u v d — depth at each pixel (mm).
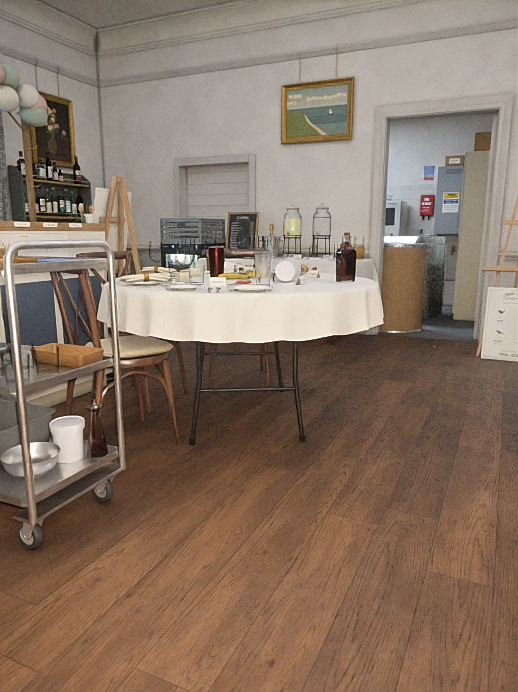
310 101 5110
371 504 1988
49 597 1476
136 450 2473
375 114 4903
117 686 1187
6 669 1233
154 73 5796
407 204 7791
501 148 4505
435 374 3823
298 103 5163
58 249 2991
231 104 5485
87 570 1594
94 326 2191
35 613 1414
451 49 4539
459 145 7425
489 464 2335
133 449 2484
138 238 6310
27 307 2836
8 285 1449
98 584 1531
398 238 6115
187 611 1423
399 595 1489
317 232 4863
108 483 1971
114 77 6023
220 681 1201
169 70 5712
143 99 5917
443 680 1206
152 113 5903
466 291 6131
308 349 4630
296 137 5231
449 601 1465
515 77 4381
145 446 2520
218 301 2138
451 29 4490
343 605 1448
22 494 1667
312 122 5141
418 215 7834
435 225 7483
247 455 2421
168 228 5440
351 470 2272
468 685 1193
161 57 5723
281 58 5158
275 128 5335
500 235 4654
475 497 2043
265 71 5266
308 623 1381
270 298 2136
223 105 5525
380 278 5233
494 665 1248
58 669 1233
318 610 1429
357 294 2361
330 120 5064
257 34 5229
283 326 2150
